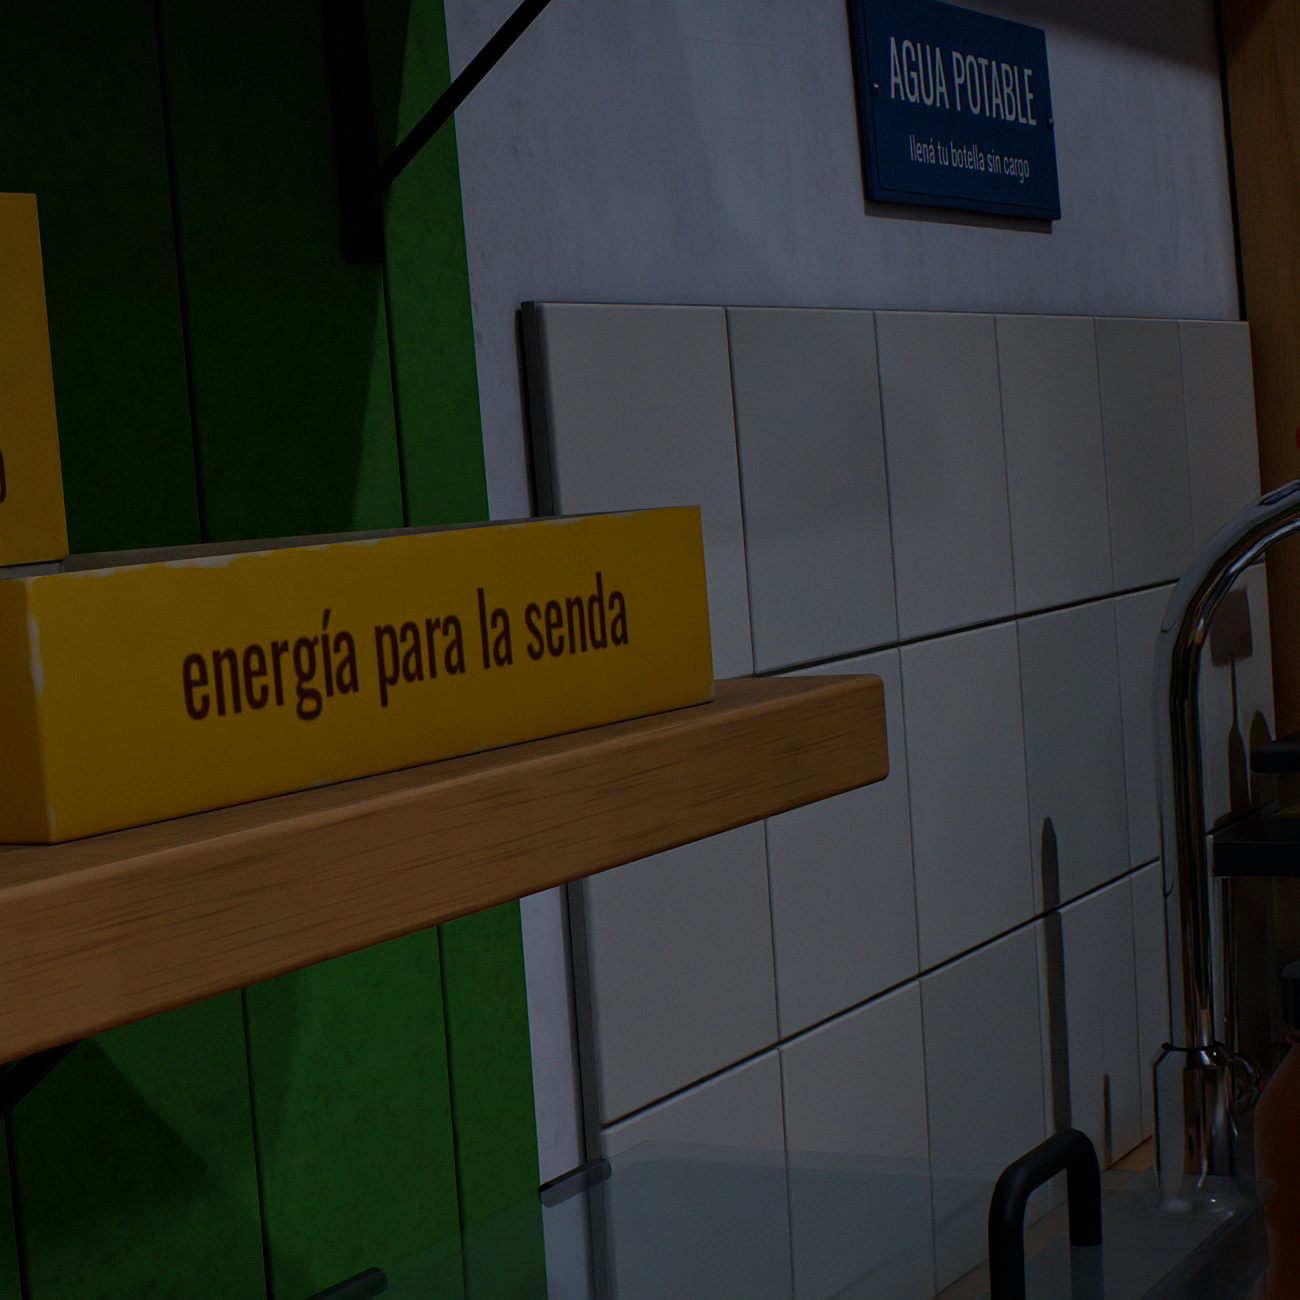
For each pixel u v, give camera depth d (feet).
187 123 2.677
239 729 1.252
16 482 1.850
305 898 1.190
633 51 3.517
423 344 2.997
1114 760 4.781
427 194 3.011
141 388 2.613
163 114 2.660
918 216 4.236
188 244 2.674
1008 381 4.419
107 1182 2.552
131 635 1.199
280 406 2.787
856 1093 3.897
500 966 3.096
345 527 2.873
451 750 1.375
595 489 3.333
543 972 3.286
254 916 1.161
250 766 1.258
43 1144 2.483
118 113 2.594
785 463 3.750
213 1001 2.682
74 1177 2.516
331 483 2.855
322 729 1.297
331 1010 2.837
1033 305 4.622
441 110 2.815
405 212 2.976
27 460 1.858
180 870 1.122
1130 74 5.082
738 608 3.627
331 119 2.870
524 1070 3.134
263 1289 2.738
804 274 3.900
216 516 2.700
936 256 4.288
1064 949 4.568
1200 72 5.437
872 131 4.059
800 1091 3.752
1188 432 5.166
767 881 3.680
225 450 2.714
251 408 2.749
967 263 4.390
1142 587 4.958
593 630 1.474
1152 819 4.941
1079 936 4.626
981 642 4.296
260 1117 2.740
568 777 1.367
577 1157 3.344
